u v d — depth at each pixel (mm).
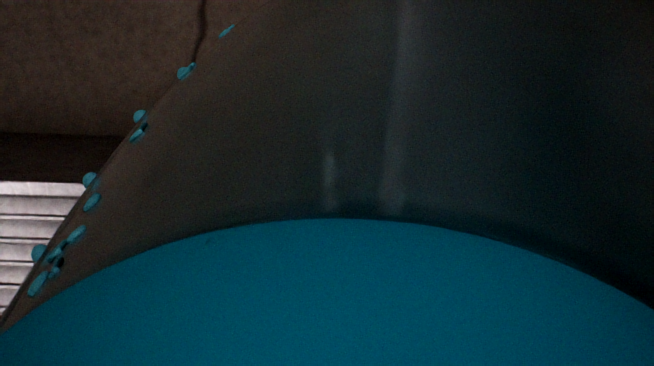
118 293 88
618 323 86
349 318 81
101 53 1203
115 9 1196
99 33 1200
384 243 87
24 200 1117
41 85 1205
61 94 1208
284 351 80
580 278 89
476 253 88
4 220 1119
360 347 80
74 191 1090
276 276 85
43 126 1212
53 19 1193
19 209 1118
